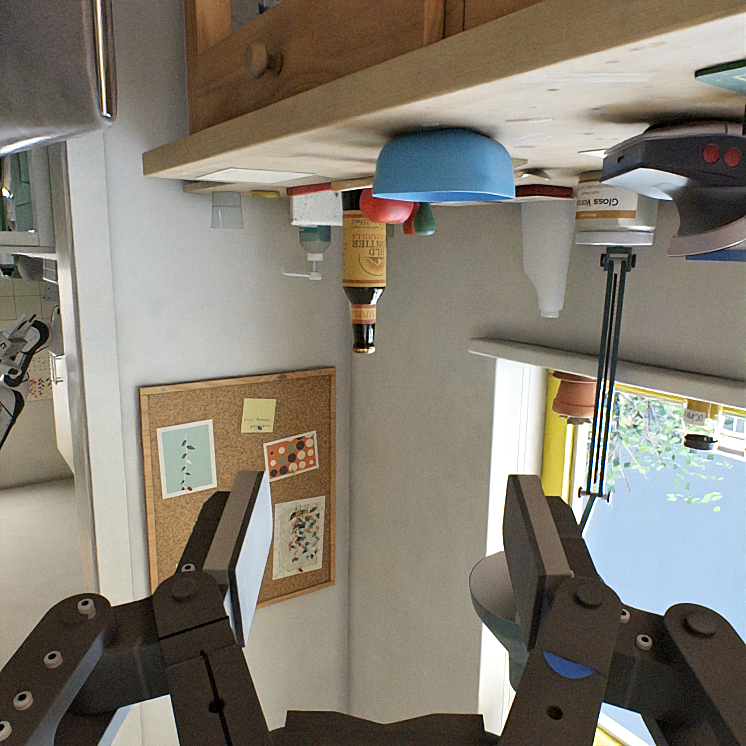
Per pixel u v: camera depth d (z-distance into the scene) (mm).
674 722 120
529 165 678
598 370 998
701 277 935
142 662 120
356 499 1795
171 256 1442
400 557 1645
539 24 307
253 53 592
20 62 709
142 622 124
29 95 729
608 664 110
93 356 1374
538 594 132
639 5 265
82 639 114
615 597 123
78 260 1325
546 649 112
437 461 1482
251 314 1572
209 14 793
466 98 376
